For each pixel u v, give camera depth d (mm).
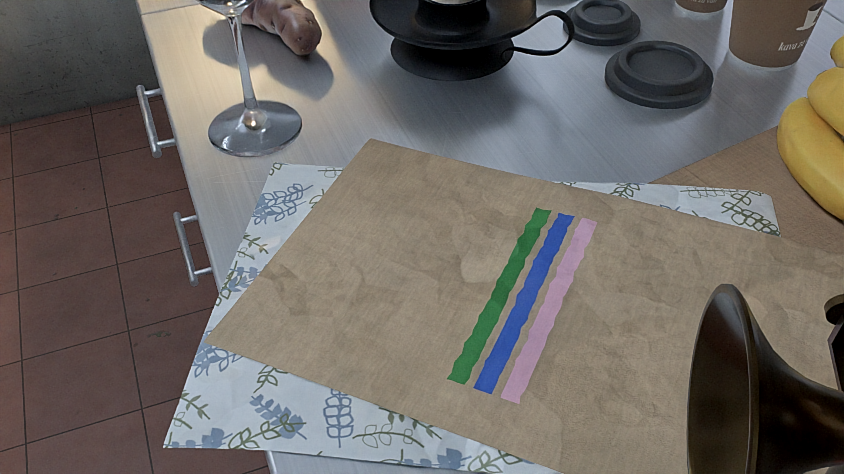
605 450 427
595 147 614
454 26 674
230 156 614
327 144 623
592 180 587
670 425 434
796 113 582
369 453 430
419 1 680
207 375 471
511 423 440
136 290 1762
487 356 473
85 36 2135
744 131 625
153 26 754
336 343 482
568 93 665
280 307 503
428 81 681
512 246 532
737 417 170
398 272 522
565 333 481
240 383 465
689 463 176
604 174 591
